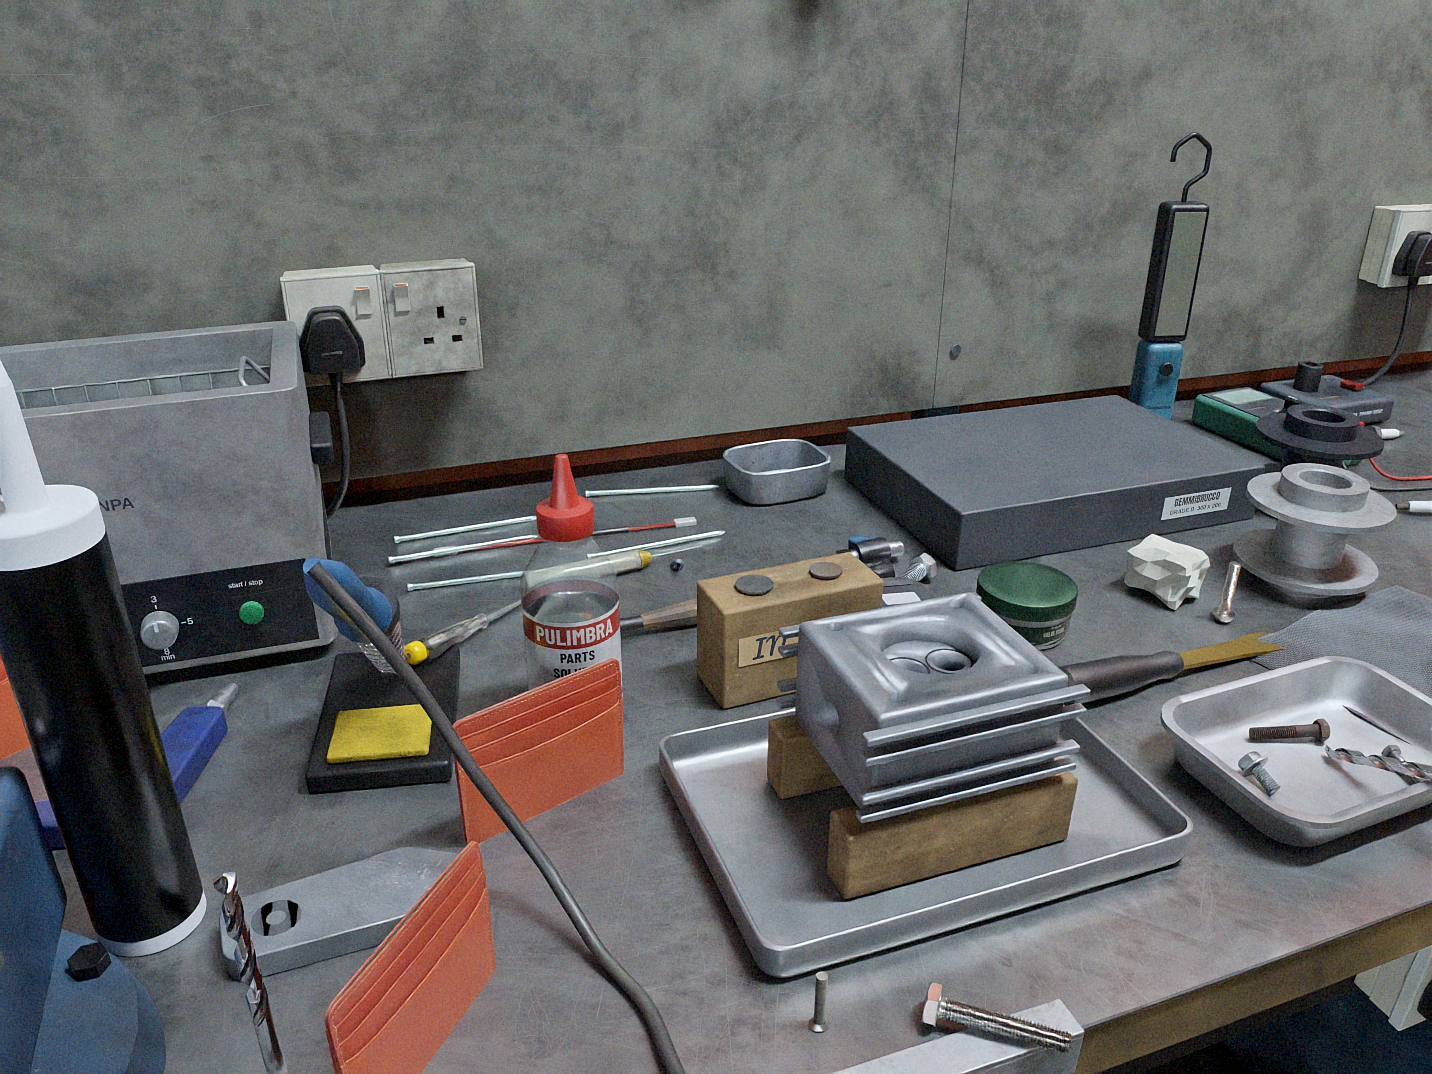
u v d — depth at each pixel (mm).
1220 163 1094
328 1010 379
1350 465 1052
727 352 999
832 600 676
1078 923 519
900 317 1044
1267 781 598
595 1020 468
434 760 609
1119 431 988
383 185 841
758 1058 451
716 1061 450
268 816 586
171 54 756
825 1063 449
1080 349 1132
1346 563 814
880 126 957
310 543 690
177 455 640
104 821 461
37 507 418
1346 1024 1118
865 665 530
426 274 843
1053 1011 468
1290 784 608
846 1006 475
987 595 743
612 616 628
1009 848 553
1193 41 1026
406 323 854
